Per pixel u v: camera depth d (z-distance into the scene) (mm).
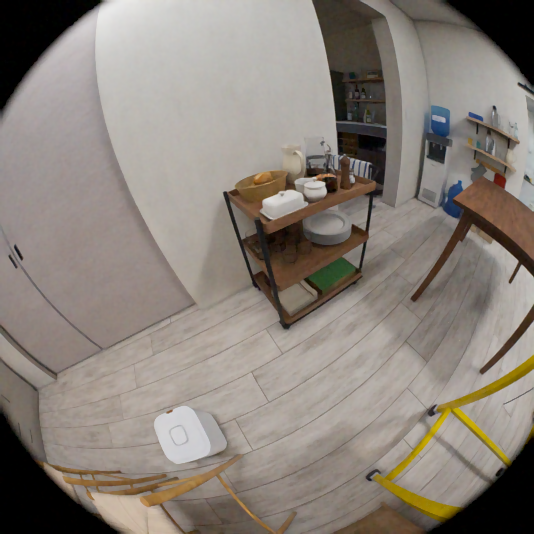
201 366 980
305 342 1022
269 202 638
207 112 658
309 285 1175
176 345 1101
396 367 782
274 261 944
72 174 482
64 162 415
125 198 739
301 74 704
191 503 288
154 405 771
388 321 1000
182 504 266
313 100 839
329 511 253
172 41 323
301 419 700
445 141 1239
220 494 374
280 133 891
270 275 752
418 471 278
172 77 465
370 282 1248
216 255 1125
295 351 990
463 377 559
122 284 952
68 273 679
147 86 433
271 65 615
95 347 1000
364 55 1435
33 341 524
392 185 1819
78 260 701
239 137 808
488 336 633
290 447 593
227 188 936
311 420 688
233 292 1362
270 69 630
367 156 2386
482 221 438
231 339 1103
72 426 417
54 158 356
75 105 282
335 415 683
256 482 448
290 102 798
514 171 627
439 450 314
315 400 764
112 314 993
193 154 749
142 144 591
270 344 1047
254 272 1361
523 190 1163
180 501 282
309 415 710
